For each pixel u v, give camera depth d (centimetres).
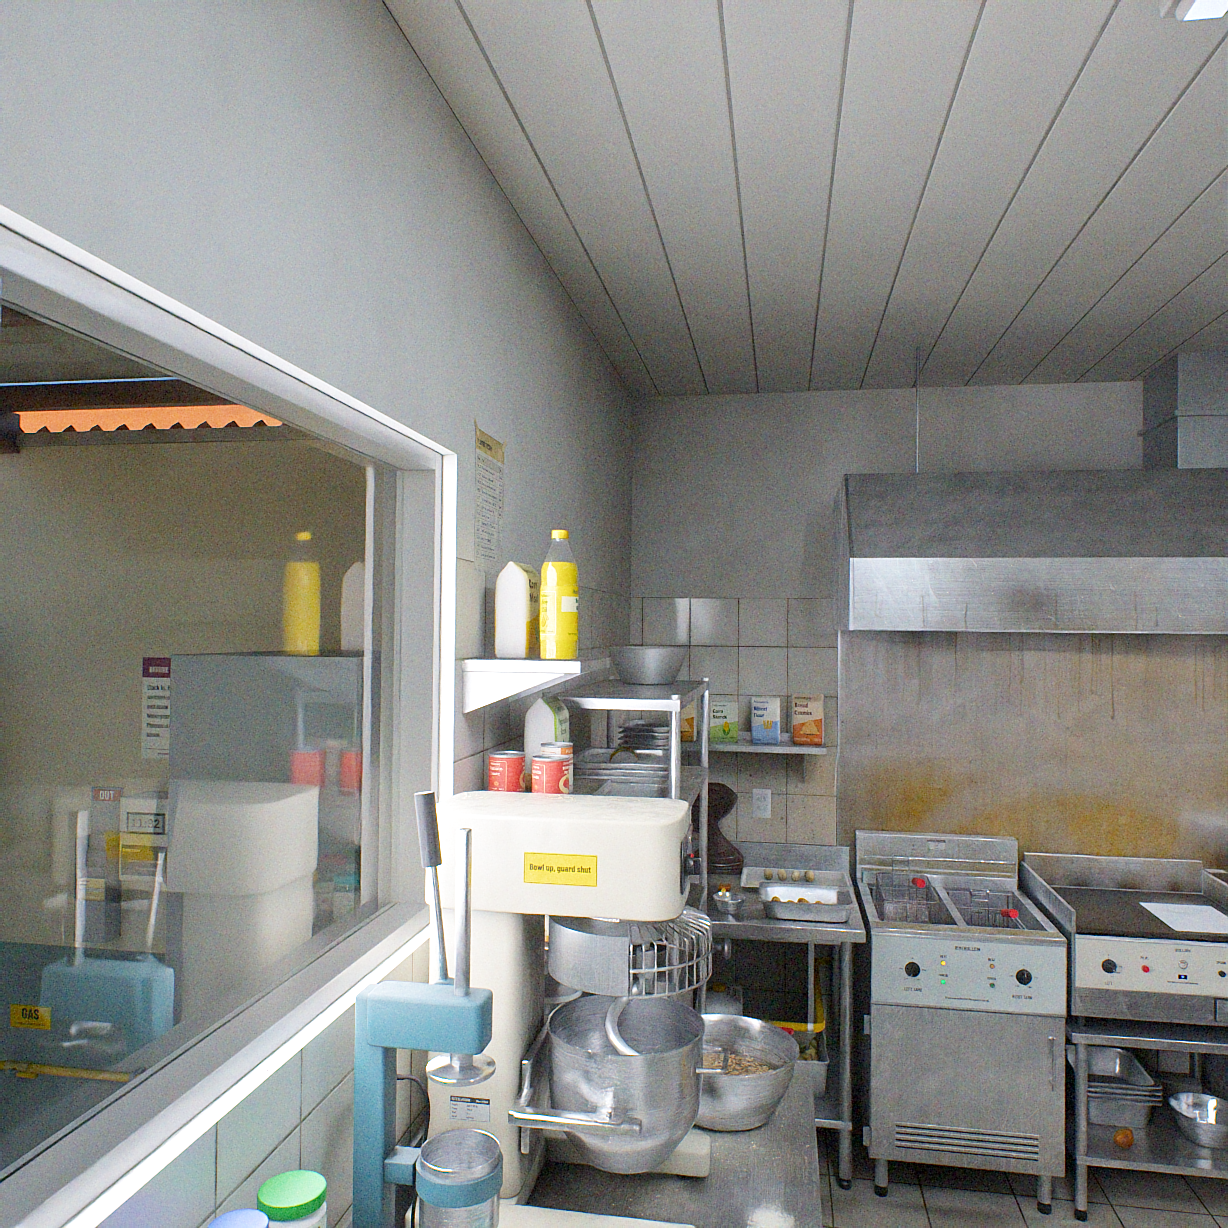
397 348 161.6
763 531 403.5
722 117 188.1
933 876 372.8
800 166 207.6
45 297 91.5
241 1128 116.4
